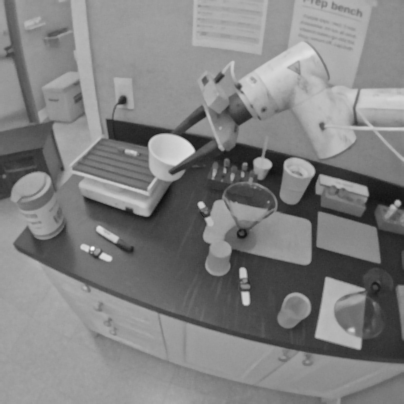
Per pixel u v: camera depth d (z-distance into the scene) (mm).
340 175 904
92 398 1106
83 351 1291
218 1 673
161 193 846
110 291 649
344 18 589
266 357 762
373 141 792
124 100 973
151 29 786
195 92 897
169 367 1273
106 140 905
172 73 874
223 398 1157
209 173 917
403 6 494
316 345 546
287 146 920
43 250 707
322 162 912
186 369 1270
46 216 688
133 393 1154
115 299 792
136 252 727
